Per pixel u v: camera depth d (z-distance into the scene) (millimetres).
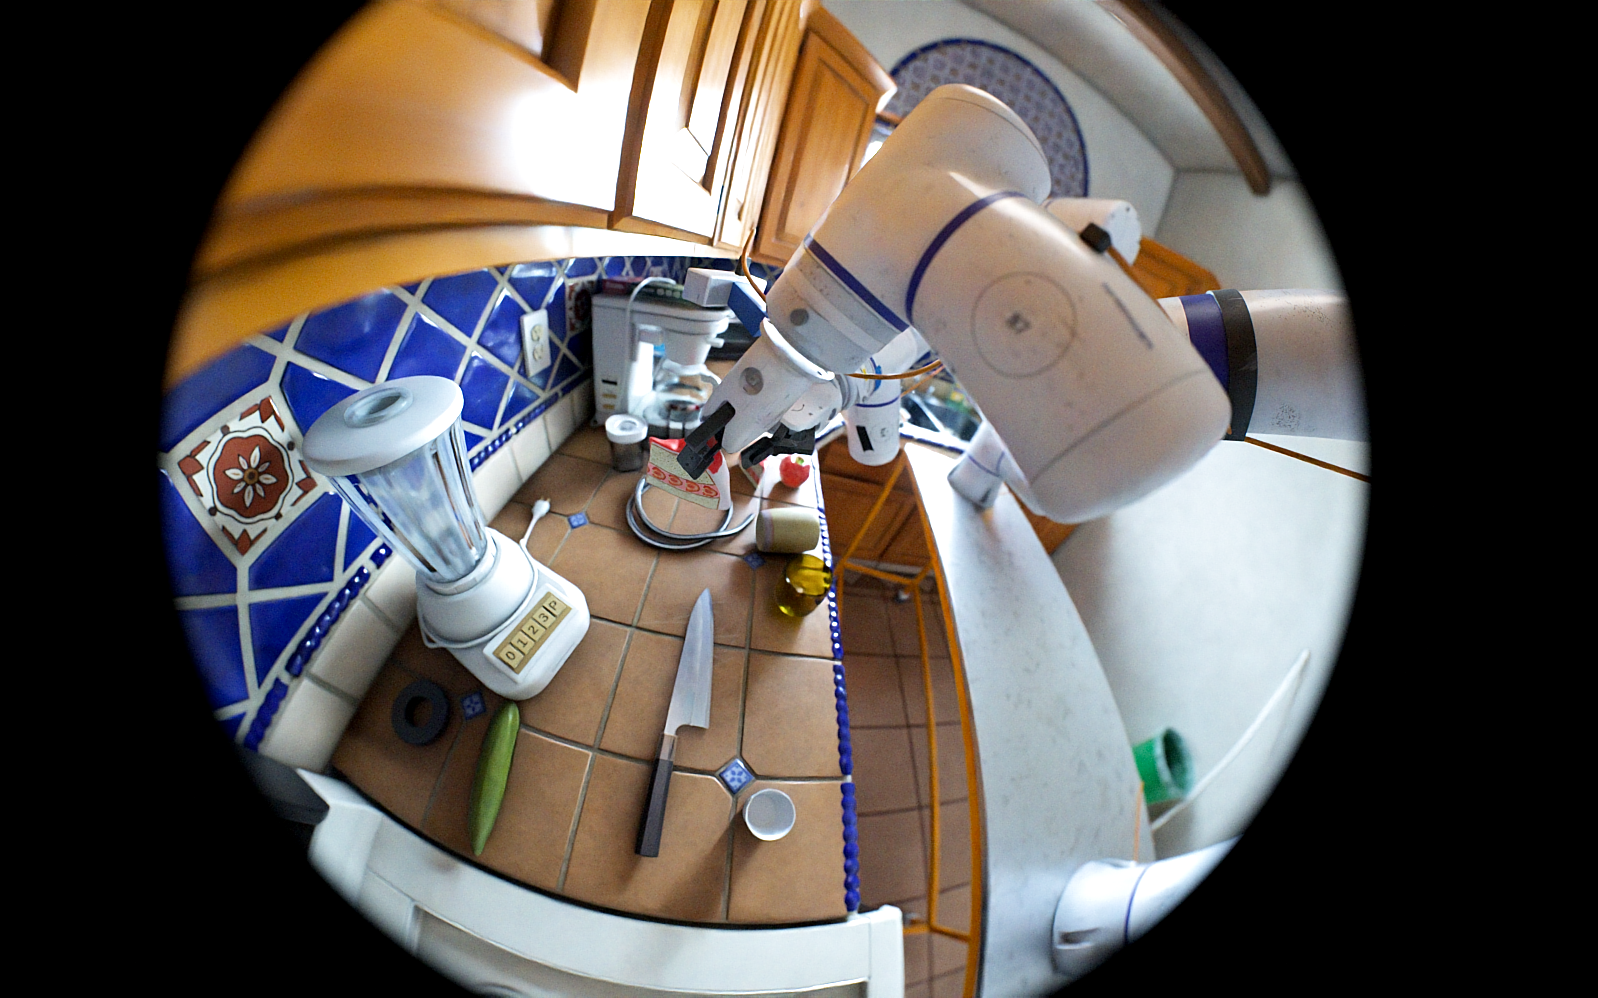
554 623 314
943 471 1013
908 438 1179
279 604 103
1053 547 1580
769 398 232
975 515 838
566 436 688
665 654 381
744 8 149
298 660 108
